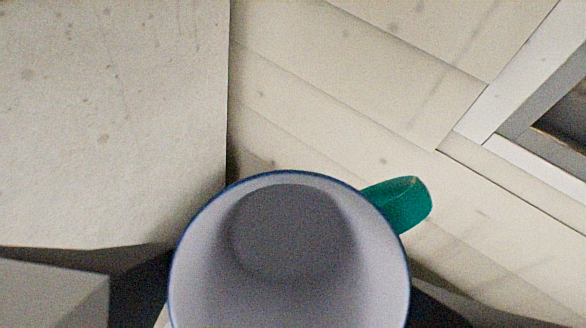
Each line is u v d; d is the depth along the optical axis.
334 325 0.136
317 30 0.352
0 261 0.064
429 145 0.359
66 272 0.064
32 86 0.202
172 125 0.355
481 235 0.401
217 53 0.352
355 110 0.397
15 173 0.224
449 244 0.450
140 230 0.423
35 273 0.062
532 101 0.283
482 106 0.307
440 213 0.416
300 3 0.345
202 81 0.358
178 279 0.105
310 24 0.353
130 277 0.075
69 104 0.232
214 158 0.496
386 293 0.115
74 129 0.247
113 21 0.225
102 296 0.064
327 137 0.446
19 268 0.063
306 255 0.200
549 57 0.253
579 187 0.303
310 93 0.419
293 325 0.148
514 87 0.281
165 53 0.286
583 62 0.245
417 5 0.278
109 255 0.083
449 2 0.264
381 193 0.149
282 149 0.525
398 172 0.415
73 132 0.248
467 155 0.354
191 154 0.428
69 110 0.234
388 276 0.114
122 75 0.258
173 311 0.102
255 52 0.428
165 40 0.277
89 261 0.075
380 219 0.103
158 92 0.306
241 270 0.186
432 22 0.279
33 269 0.063
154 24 0.257
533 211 0.347
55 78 0.212
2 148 0.207
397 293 0.108
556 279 0.379
